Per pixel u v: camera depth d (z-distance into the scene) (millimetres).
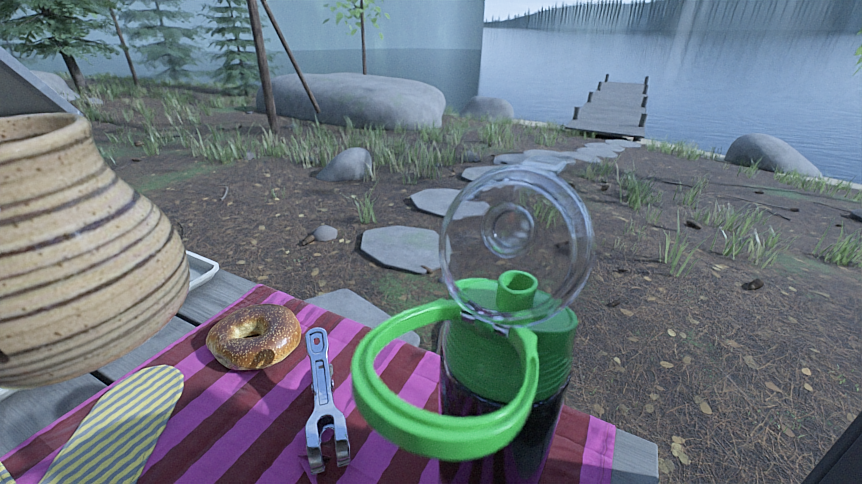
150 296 177
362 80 5579
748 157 5188
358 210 2128
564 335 172
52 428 356
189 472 322
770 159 5037
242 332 449
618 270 1697
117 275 163
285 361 429
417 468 326
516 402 119
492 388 182
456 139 4275
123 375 411
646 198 2552
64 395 389
